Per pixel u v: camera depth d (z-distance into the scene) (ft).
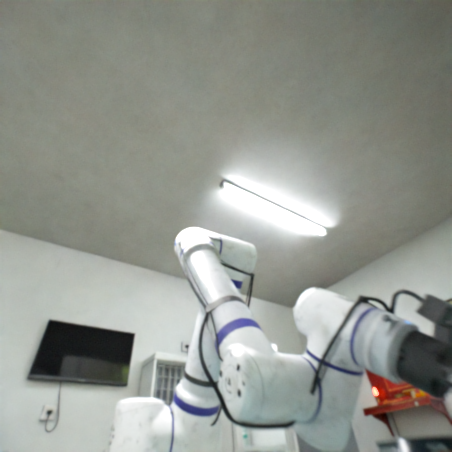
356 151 6.997
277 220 8.800
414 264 9.554
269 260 10.463
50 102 5.724
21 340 7.182
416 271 9.429
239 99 5.872
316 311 1.679
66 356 7.320
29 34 4.839
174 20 4.793
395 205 8.545
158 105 5.883
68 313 8.144
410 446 0.980
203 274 2.330
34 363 6.879
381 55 5.367
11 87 5.470
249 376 1.324
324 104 6.044
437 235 9.240
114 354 7.969
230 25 4.887
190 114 6.065
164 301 10.079
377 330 1.375
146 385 7.596
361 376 1.552
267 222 8.848
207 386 2.964
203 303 1.992
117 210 8.126
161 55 5.184
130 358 8.137
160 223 8.637
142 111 5.962
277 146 6.777
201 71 5.425
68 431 6.656
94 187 7.446
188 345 9.357
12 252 8.286
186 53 5.180
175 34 4.947
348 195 8.131
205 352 3.005
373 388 9.159
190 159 6.934
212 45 5.103
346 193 8.067
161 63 5.285
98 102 5.773
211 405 2.934
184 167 7.106
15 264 8.141
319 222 8.971
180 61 5.275
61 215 8.164
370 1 4.727
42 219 8.247
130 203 7.945
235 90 5.729
